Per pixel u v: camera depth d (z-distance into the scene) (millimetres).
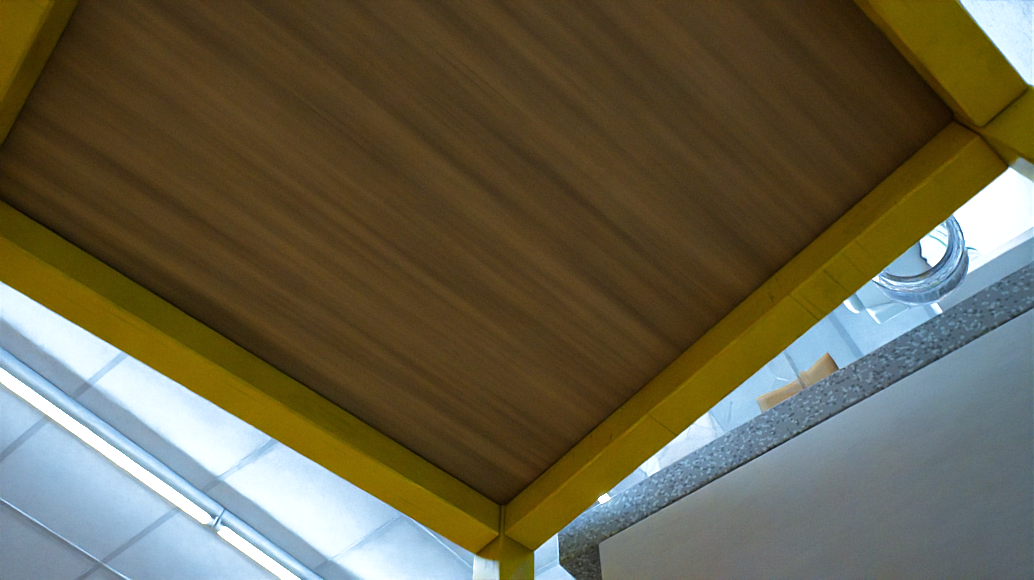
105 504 3008
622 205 486
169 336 498
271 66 442
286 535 3097
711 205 486
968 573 389
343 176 476
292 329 533
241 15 428
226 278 513
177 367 509
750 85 447
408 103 453
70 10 420
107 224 493
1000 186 993
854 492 468
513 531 586
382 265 508
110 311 487
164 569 3198
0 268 471
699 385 516
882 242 462
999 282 510
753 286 516
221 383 515
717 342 513
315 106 454
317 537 3103
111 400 2751
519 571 571
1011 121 411
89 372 2688
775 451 534
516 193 482
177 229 495
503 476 603
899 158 470
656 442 541
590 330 534
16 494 2981
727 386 516
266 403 524
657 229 494
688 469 578
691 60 440
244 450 2868
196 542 3117
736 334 501
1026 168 405
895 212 452
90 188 481
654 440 540
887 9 394
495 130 461
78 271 484
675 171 474
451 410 569
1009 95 416
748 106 454
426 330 534
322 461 550
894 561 419
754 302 506
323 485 2959
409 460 576
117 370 2685
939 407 471
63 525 3066
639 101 452
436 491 573
